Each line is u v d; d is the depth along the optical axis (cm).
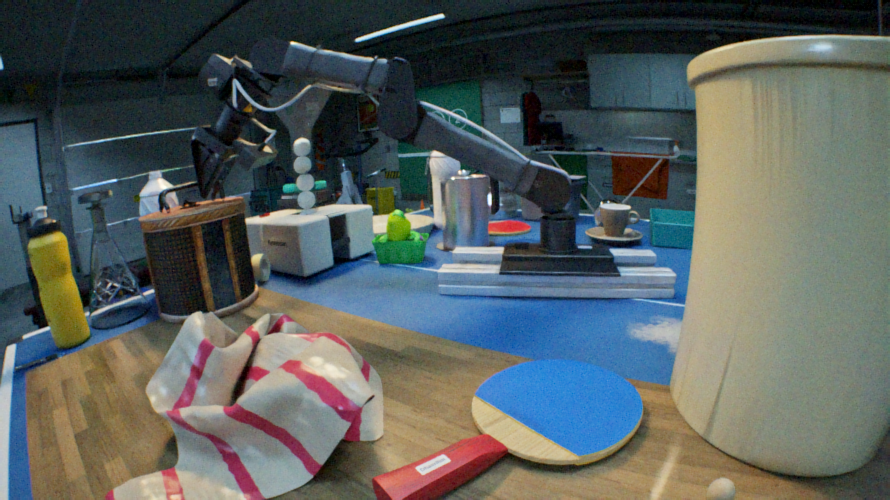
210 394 30.3
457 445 27.5
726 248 24.6
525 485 25.7
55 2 175.5
